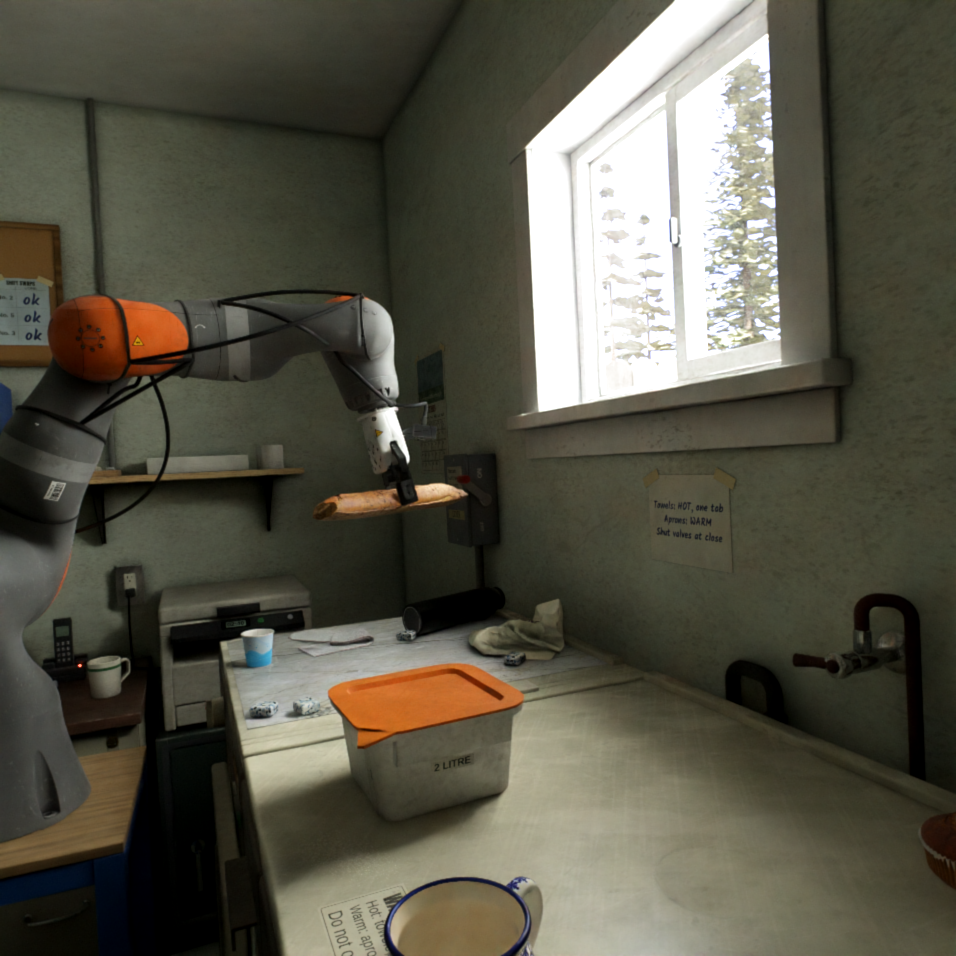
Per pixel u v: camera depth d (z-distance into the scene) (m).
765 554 1.003
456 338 2.075
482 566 1.914
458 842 0.678
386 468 1.191
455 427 2.121
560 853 0.651
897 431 0.808
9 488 1.038
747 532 1.033
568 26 1.413
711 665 1.121
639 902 0.574
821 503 0.910
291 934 0.555
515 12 1.621
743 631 1.052
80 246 2.291
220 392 2.456
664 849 0.649
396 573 2.701
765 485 0.996
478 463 1.836
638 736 0.912
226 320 1.099
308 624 2.139
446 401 2.182
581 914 0.562
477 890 0.462
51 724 1.093
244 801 0.849
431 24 1.992
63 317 0.993
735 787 0.761
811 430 0.904
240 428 2.482
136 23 1.924
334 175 2.610
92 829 1.030
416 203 2.347
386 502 1.177
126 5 1.849
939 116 0.745
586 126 1.489
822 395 0.885
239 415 2.480
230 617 2.055
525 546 1.721
